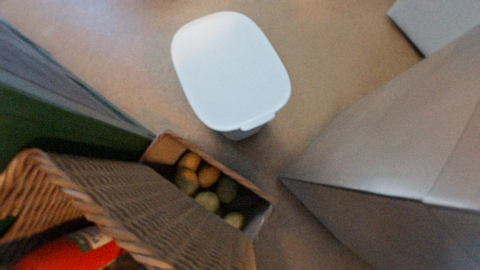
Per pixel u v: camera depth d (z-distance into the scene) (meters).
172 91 0.629
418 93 0.217
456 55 0.200
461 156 0.088
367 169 0.179
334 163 0.272
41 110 0.164
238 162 0.576
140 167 0.326
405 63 0.692
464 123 0.111
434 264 0.132
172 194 0.302
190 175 0.486
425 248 0.127
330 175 0.246
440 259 0.119
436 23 0.583
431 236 0.110
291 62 0.670
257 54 0.381
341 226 0.337
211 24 0.398
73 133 0.219
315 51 0.686
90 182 0.176
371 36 0.718
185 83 0.359
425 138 0.138
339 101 0.637
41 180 0.180
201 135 0.593
